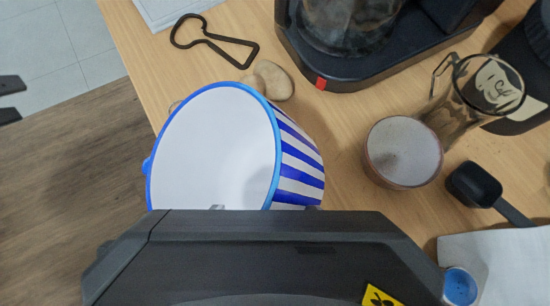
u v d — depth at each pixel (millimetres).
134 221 1193
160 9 410
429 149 302
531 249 291
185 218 103
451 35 363
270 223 99
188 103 201
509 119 325
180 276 71
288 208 161
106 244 109
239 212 110
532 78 277
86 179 1250
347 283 69
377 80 364
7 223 1181
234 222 100
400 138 324
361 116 364
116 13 414
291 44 361
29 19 1540
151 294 63
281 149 149
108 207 1211
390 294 64
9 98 1377
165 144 211
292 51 367
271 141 251
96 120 1346
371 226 98
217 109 216
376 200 328
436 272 94
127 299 61
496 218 324
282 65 388
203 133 230
